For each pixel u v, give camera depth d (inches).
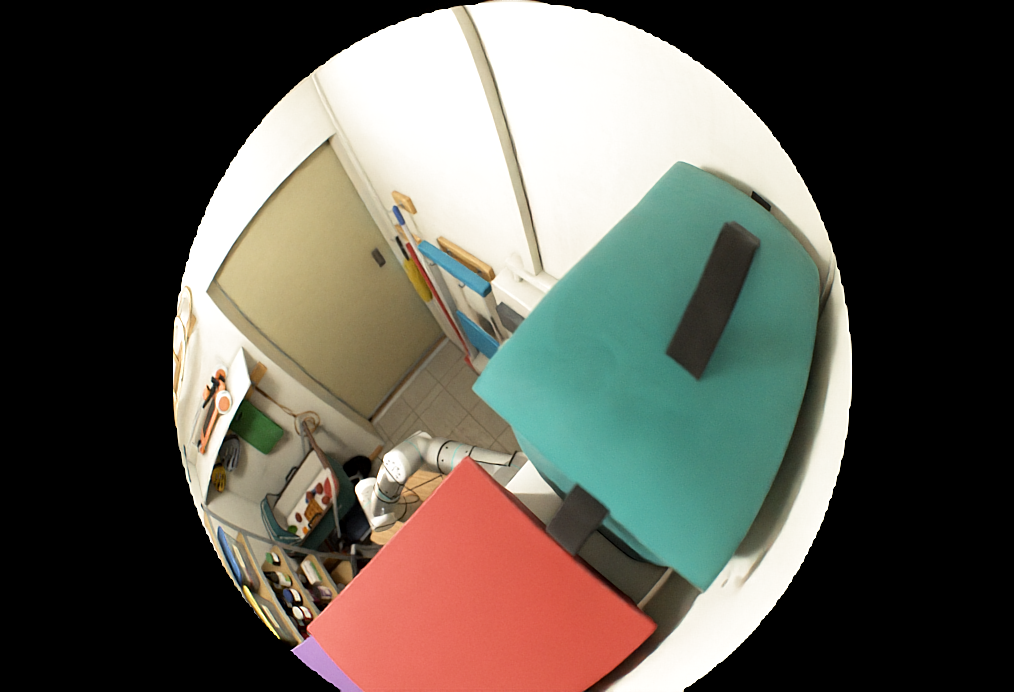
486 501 12.42
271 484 76.37
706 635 6.06
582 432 8.55
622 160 17.71
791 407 7.36
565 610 10.13
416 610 11.02
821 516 3.50
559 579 10.69
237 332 51.32
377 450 107.52
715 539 6.70
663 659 7.21
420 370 117.49
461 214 40.81
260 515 71.17
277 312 68.15
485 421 105.31
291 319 72.66
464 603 10.90
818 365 9.69
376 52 19.93
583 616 9.89
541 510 19.25
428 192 42.53
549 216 28.36
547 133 20.27
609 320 9.60
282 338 72.86
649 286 9.77
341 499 73.41
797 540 4.64
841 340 6.37
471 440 103.81
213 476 51.18
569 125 18.28
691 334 8.18
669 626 9.74
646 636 8.87
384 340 101.97
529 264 35.42
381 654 10.15
